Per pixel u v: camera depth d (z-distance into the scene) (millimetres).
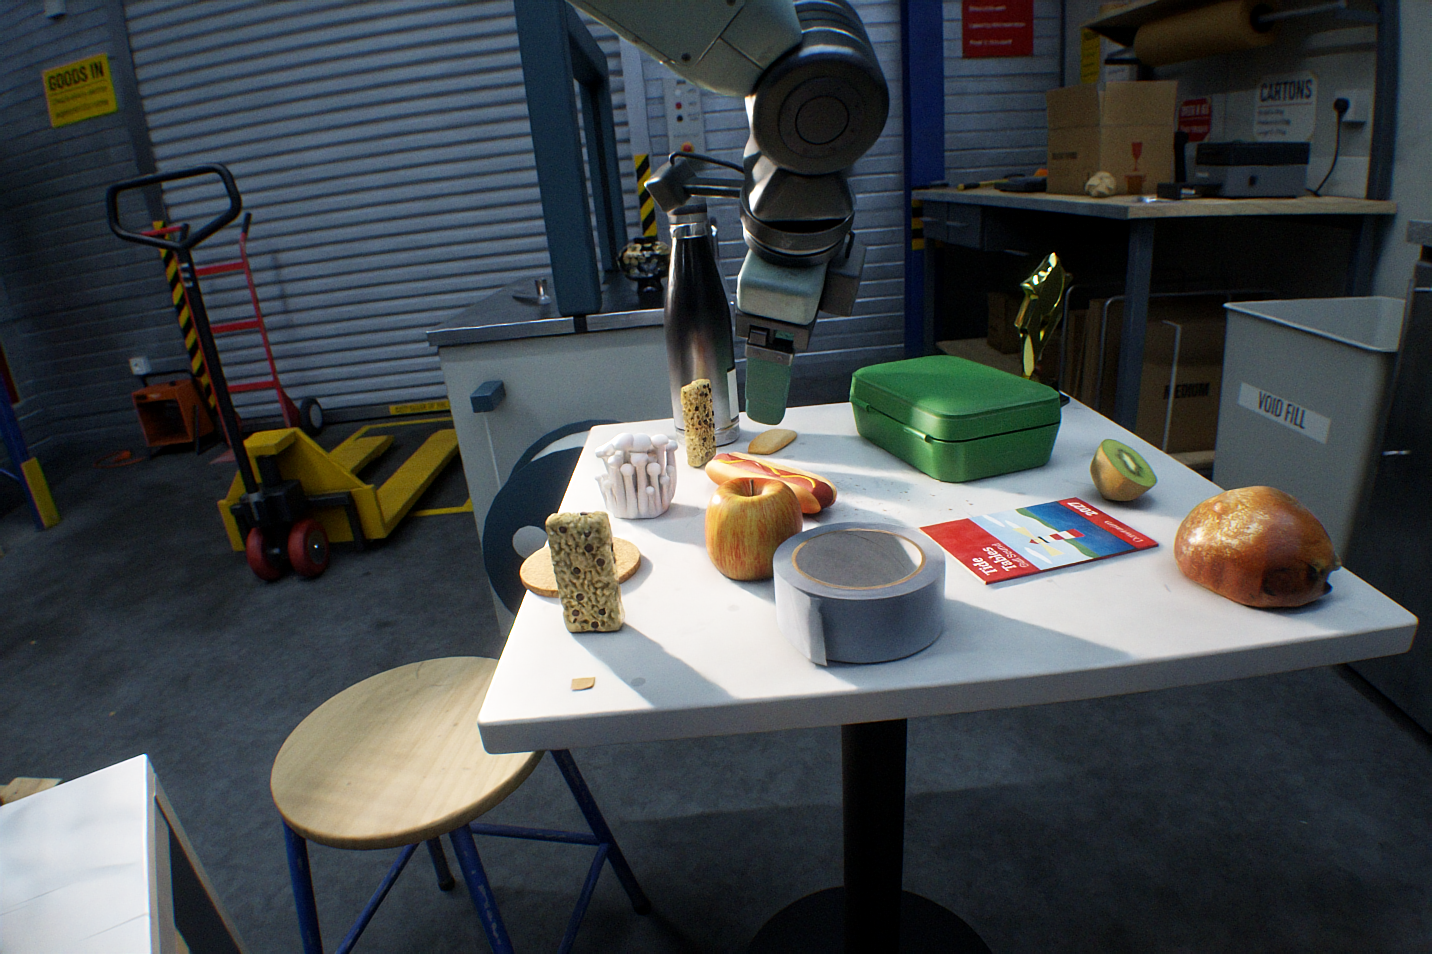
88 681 1903
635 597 572
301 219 3729
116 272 3828
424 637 1996
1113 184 2109
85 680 1909
